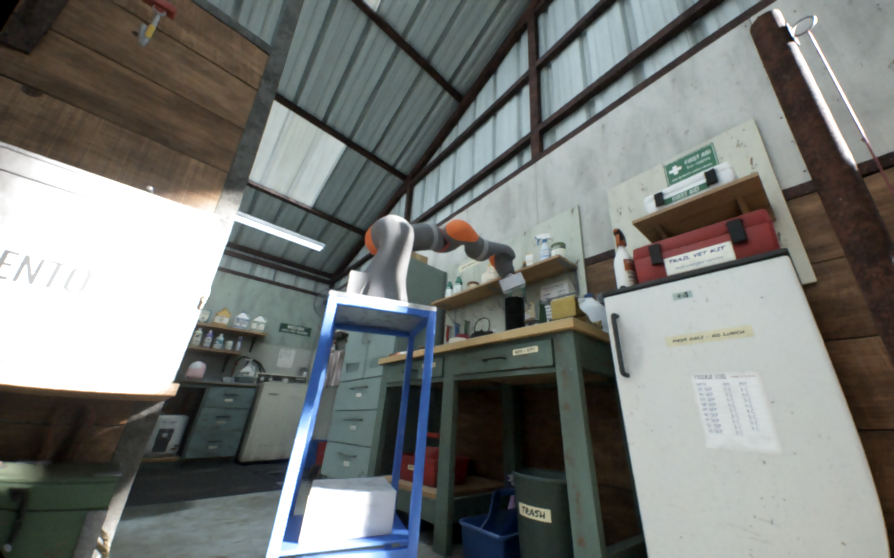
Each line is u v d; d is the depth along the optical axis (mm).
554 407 1816
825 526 733
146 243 731
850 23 1355
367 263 4801
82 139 1028
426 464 1741
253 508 2064
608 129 2093
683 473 931
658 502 955
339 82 3507
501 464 1981
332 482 1075
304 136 3872
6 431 801
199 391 4258
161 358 697
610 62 2324
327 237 5119
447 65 3542
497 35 3421
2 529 558
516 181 2625
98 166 1037
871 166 1202
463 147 3566
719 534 851
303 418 896
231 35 1424
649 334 1085
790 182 1360
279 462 4106
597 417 1634
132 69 1160
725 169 1289
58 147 988
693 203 1349
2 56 938
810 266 1232
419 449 973
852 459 732
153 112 1168
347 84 3528
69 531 619
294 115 3694
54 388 598
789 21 1529
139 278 709
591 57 2478
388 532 928
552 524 1120
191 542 1509
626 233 1773
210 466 3699
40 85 994
